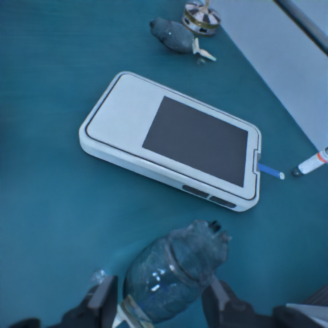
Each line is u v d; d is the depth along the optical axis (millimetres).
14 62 254
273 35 512
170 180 215
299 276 222
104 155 210
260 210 248
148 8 396
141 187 222
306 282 221
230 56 393
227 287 121
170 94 262
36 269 165
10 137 209
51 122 229
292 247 237
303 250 239
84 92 261
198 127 249
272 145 308
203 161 227
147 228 204
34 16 301
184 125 244
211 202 236
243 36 584
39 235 176
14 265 163
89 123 213
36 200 188
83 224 190
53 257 172
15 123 217
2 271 159
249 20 558
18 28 282
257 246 226
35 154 208
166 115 244
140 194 218
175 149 225
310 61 455
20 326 81
